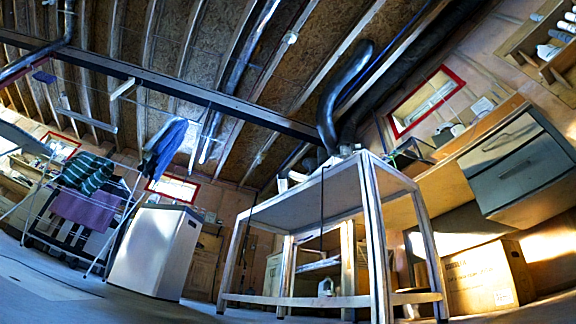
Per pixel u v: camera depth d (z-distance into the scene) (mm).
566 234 671
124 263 1168
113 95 1882
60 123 3153
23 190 1968
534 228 830
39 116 3123
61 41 1743
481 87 1484
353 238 1318
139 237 1326
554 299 389
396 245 1645
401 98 2466
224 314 987
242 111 2536
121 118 3216
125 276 1094
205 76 2646
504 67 1327
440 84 2123
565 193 543
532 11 1078
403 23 1982
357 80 2416
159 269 1134
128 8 1835
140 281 1069
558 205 620
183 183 3949
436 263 720
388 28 2051
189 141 3651
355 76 2568
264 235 4026
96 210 1307
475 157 807
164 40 2220
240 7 1947
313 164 3111
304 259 2387
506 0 1319
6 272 192
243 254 3533
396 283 1391
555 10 764
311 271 1882
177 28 2109
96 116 3118
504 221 714
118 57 2319
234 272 3300
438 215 1365
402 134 2199
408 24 1836
